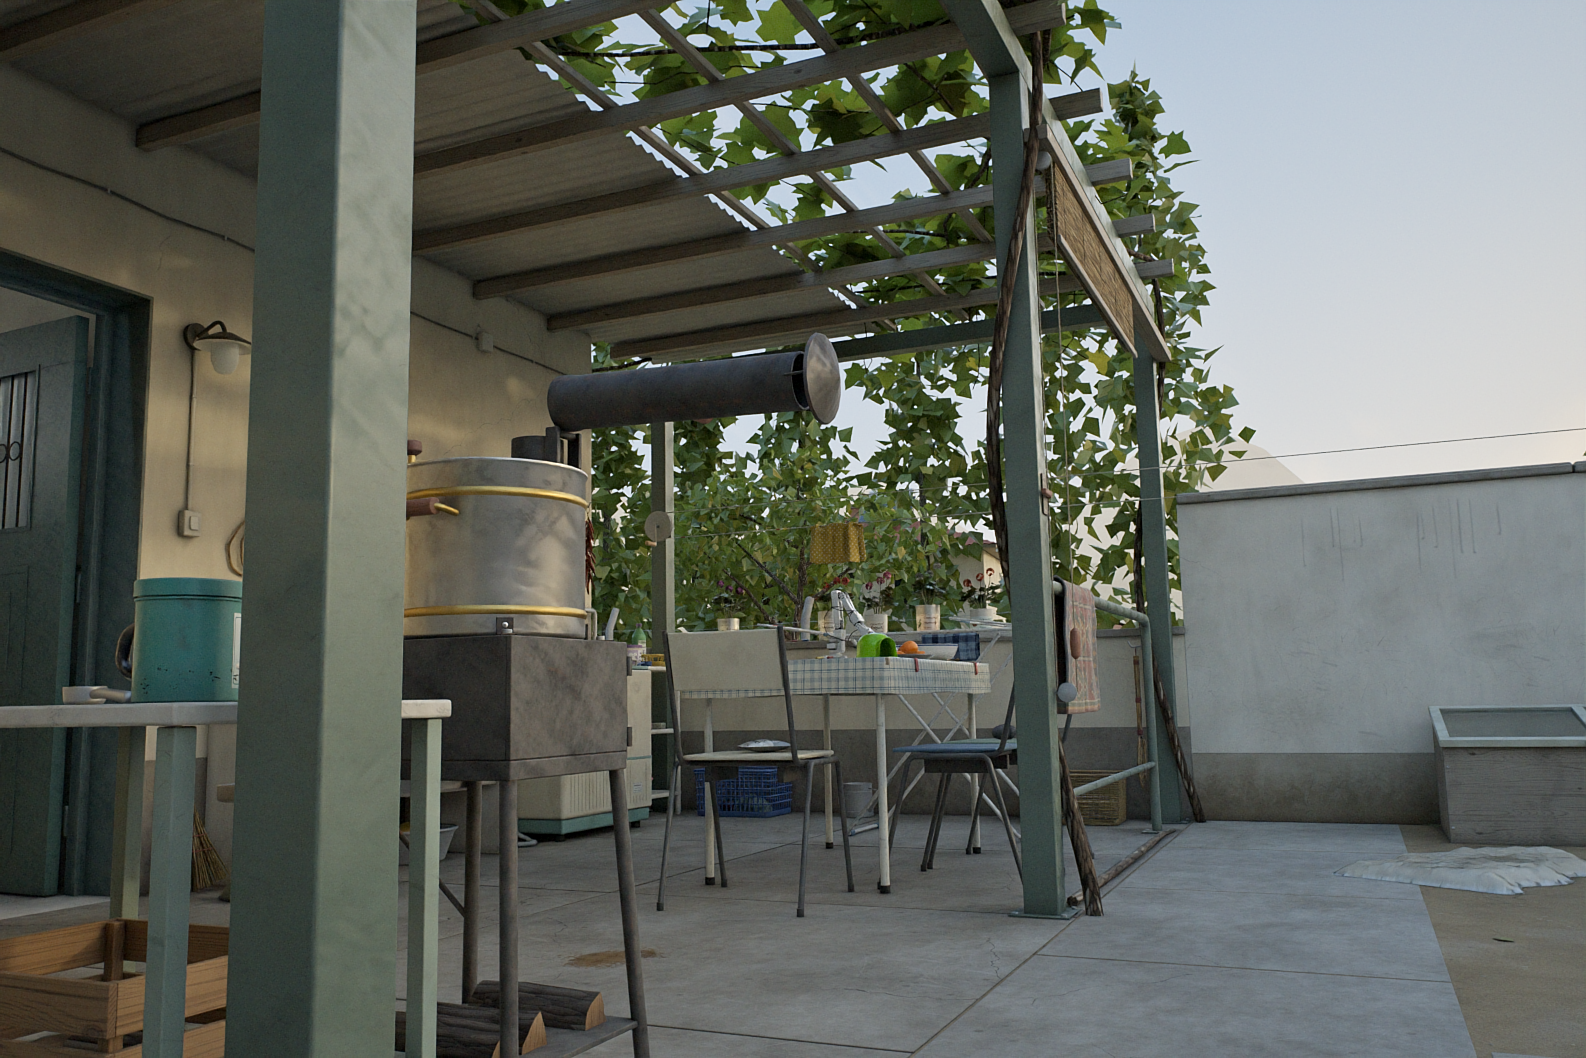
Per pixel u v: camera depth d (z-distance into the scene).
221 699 1.160
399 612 1.132
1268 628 5.956
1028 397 3.643
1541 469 5.534
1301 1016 2.336
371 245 1.132
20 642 4.363
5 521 4.521
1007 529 3.628
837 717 6.823
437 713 1.391
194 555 4.489
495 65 4.040
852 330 7.008
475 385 6.037
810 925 3.393
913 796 6.594
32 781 4.257
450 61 3.843
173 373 4.462
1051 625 3.619
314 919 1.017
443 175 4.875
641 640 6.967
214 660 1.158
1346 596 5.829
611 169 4.836
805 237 5.360
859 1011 2.447
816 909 3.651
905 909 3.622
